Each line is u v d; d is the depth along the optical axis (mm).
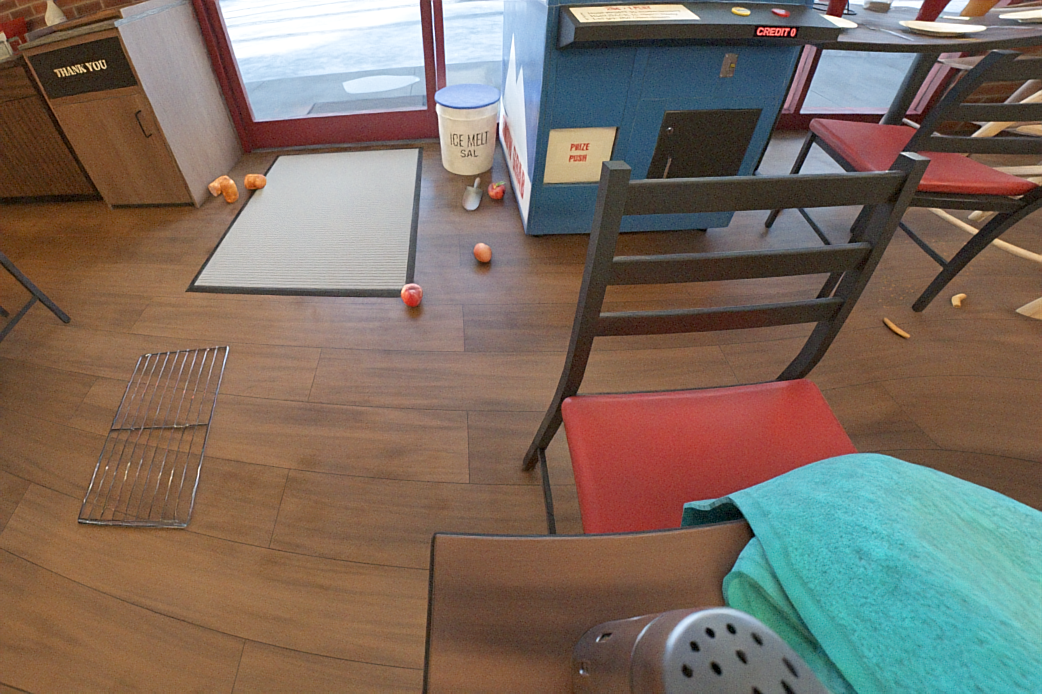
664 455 437
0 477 869
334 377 1097
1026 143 629
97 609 631
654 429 467
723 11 856
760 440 420
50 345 1278
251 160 2329
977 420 672
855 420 731
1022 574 137
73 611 623
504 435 907
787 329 987
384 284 1368
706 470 410
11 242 1891
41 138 1838
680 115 1095
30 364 1209
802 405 439
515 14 1421
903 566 124
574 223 1377
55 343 1285
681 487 402
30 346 1278
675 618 95
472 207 1685
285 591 678
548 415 625
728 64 989
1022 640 110
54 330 1339
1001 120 612
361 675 547
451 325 1201
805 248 391
